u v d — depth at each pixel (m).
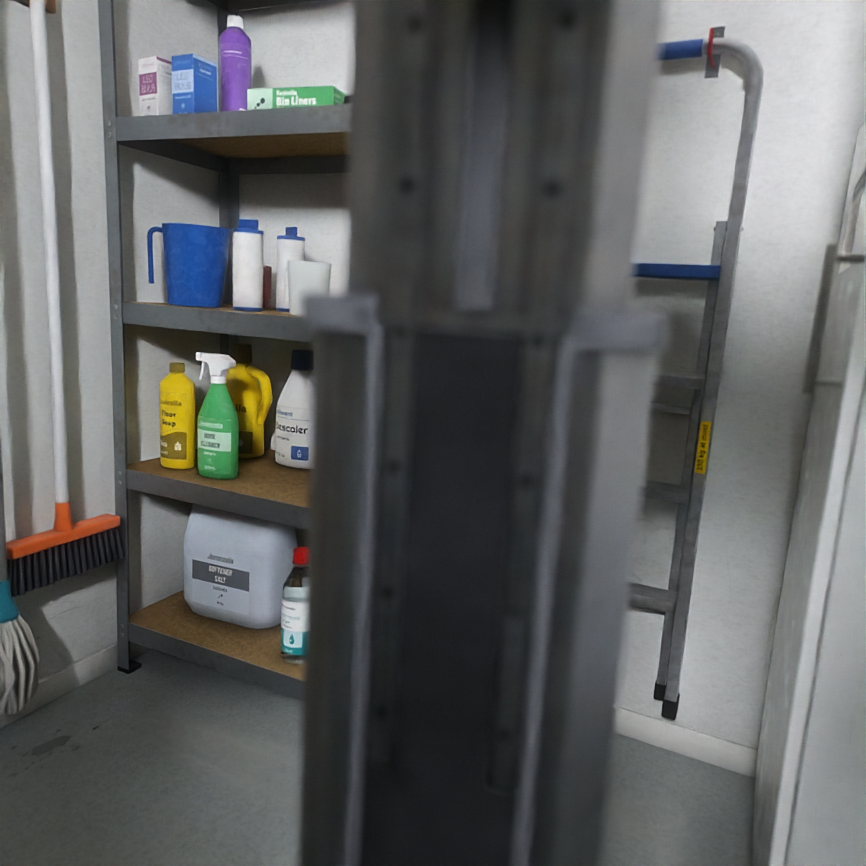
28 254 1.385
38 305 1.416
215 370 1.518
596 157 0.283
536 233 0.284
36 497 1.467
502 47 0.280
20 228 1.365
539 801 0.330
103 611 1.661
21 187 1.357
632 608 1.514
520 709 0.324
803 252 1.285
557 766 0.325
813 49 1.239
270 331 1.361
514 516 0.305
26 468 1.439
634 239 0.301
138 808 1.261
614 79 0.279
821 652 0.775
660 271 1.301
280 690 1.480
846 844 0.793
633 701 1.543
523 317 0.294
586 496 0.301
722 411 1.381
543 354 0.291
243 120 1.318
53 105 1.394
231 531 1.638
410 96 0.285
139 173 1.589
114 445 1.589
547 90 0.274
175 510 1.821
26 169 1.361
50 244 1.367
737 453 1.380
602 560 0.313
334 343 0.320
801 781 0.804
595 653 0.322
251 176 1.784
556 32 0.270
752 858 1.120
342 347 0.313
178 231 1.482
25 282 1.386
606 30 0.274
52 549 1.462
